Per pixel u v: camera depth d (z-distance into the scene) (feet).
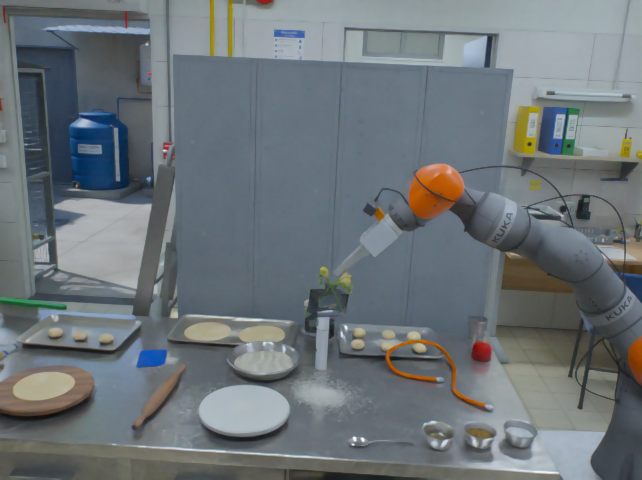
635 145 13.768
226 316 7.690
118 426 5.320
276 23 13.429
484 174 7.265
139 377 6.186
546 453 5.205
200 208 7.521
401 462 4.994
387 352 6.754
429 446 5.213
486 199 5.298
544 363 13.084
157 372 6.304
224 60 7.058
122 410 5.573
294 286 7.729
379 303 7.738
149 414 5.419
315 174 7.352
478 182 7.292
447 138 7.176
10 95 14.163
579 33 13.215
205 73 7.105
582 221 14.261
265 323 7.616
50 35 28.788
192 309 7.869
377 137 7.208
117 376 6.186
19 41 28.920
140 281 7.826
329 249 7.585
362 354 6.791
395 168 7.292
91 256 19.142
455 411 5.807
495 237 5.258
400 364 6.724
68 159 30.632
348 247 7.567
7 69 13.984
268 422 5.278
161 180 7.476
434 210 5.234
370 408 5.792
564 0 13.059
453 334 7.596
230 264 7.691
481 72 6.970
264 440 5.209
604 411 11.236
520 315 14.919
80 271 17.683
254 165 7.356
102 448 5.069
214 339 7.109
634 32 13.163
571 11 13.109
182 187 7.463
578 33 13.216
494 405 5.949
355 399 5.944
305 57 13.586
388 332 7.317
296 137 7.248
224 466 5.109
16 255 15.082
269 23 13.436
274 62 7.040
